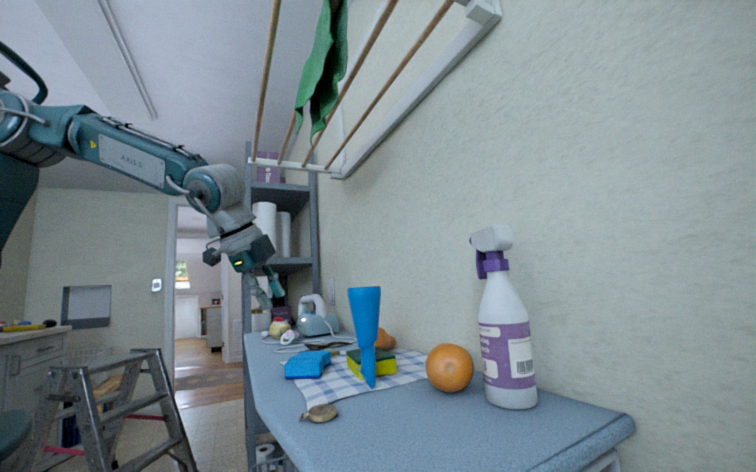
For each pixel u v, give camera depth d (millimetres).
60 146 394
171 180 389
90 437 1095
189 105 1482
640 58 269
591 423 264
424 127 609
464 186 503
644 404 268
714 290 226
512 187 413
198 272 6857
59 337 1705
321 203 1340
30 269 2204
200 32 1061
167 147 411
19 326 1526
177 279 6975
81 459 1716
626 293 284
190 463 1406
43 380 1553
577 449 229
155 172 397
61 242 2320
